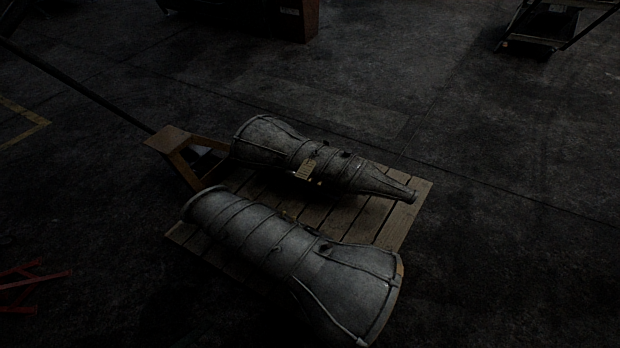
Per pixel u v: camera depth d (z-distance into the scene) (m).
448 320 0.918
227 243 0.745
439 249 1.069
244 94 1.767
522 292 0.959
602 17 1.424
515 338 0.877
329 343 0.589
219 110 1.679
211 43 2.222
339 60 1.960
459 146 1.394
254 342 0.908
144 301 1.008
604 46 1.890
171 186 1.333
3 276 1.006
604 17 1.420
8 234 1.166
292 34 2.076
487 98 1.615
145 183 1.353
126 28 2.487
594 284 0.962
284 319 0.946
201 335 0.869
